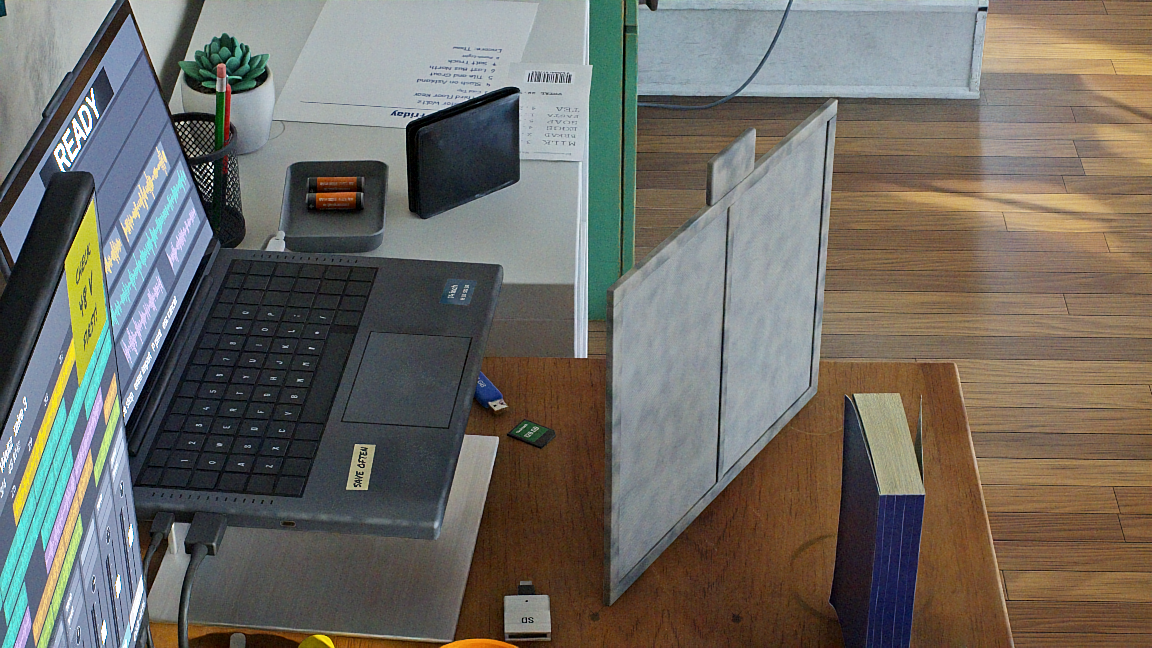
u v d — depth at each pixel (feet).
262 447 5.190
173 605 5.415
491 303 5.690
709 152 12.251
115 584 4.452
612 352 5.058
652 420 5.350
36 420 3.824
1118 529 9.633
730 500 5.783
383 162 6.867
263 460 5.150
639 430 5.306
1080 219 11.696
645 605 5.451
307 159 7.027
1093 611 9.203
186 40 7.978
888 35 12.585
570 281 6.465
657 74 12.735
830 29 12.571
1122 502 9.783
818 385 6.196
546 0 7.941
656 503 5.509
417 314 5.644
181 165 5.711
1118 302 11.062
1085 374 10.564
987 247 11.471
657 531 5.563
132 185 5.402
